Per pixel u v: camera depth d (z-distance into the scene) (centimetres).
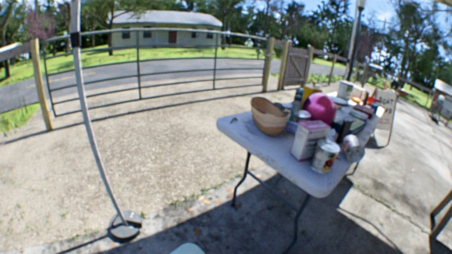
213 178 154.9
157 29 236.9
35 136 169.5
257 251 95.6
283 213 122.9
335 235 102.8
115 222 95.4
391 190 139.8
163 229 103.9
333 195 140.0
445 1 69.1
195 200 130.4
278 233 107.8
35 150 145.3
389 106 221.0
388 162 188.3
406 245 79.4
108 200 116.1
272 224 114.7
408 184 145.1
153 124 235.7
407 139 263.5
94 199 113.4
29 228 69.0
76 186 119.6
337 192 143.3
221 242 100.4
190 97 349.9
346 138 65.5
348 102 148.6
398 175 162.0
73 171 134.0
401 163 185.8
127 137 199.9
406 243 81.0
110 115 249.9
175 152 184.1
